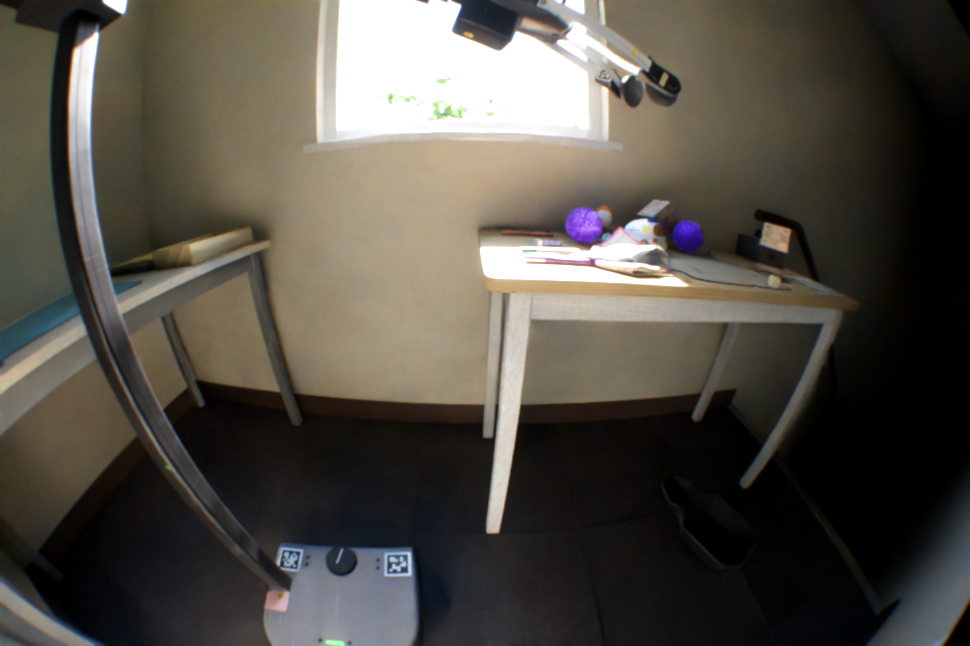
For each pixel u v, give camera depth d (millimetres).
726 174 761
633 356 1068
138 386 228
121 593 313
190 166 805
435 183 853
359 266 965
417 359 1100
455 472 977
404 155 820
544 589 587
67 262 143
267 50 652
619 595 533
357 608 435
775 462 780
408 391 1162
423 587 605
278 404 1223
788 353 1044
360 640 371
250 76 687
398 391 1164
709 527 639
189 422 1062
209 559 549
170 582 431
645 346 1049
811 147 634
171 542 547
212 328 1089
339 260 958
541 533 748
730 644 297
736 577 461
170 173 809
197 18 543
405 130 830
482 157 817
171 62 609
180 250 581
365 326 1053
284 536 691
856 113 471
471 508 843
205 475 827
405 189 862
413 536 749
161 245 933
